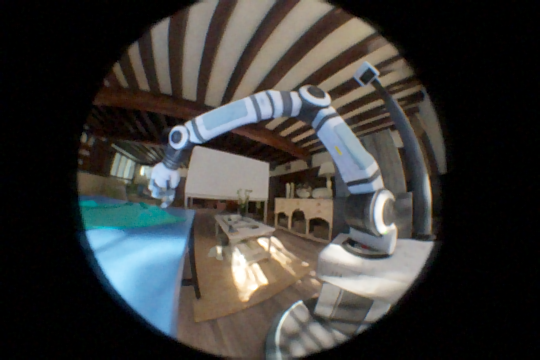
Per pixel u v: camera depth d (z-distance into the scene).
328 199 1.552
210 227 2.219
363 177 0.172
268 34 0.363
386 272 0.065
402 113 0.134
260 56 0.588
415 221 0.102
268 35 0.371
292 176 3.068
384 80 0.424
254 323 0.291
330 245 0.222
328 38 0.327
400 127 0.152
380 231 0.123
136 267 0.058
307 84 0.774
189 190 1.598
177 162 0.238
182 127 0.209
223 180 1.999
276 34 0.387
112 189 0.597
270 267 0.955
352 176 0.203
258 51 0.516
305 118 0.260
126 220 0.157
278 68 0.650
